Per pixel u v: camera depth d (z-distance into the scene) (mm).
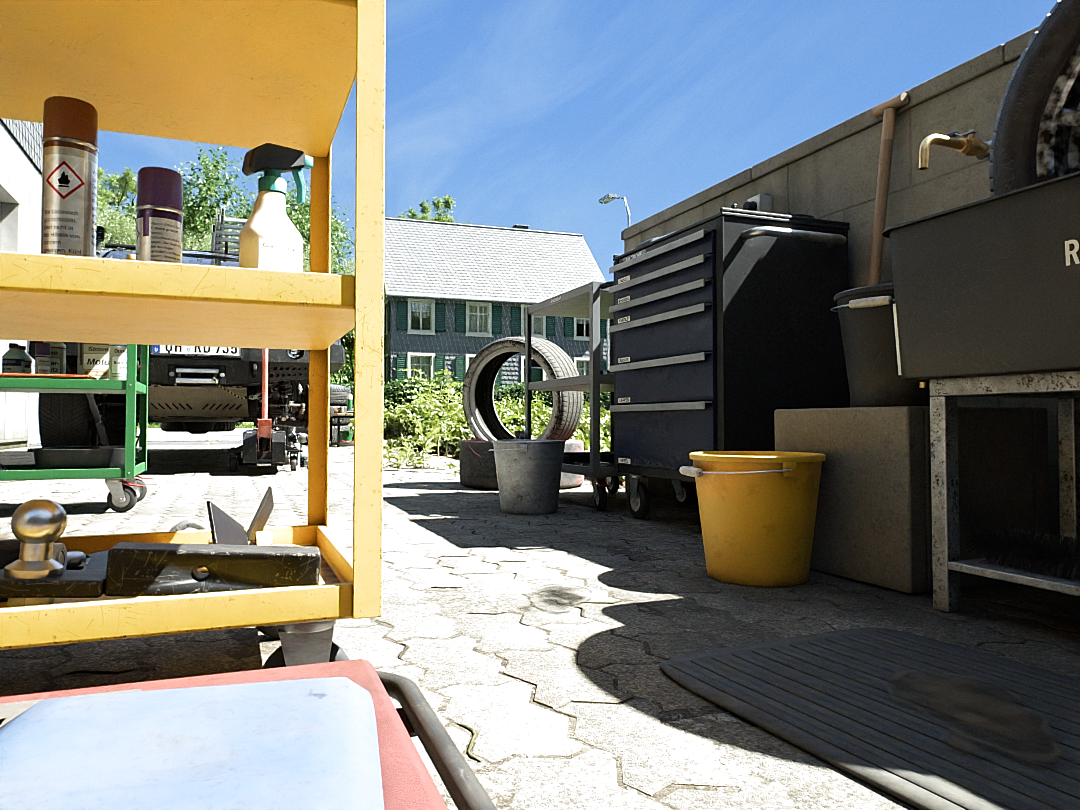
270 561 850
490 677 998
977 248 1256
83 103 885
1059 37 1222
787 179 2608
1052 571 1242
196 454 7880
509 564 1787
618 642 1154
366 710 522
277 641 1162
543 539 2165
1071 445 1463
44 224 871
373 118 807
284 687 544
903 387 1625
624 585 1559
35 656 1086
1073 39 1212
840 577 1638
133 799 389
